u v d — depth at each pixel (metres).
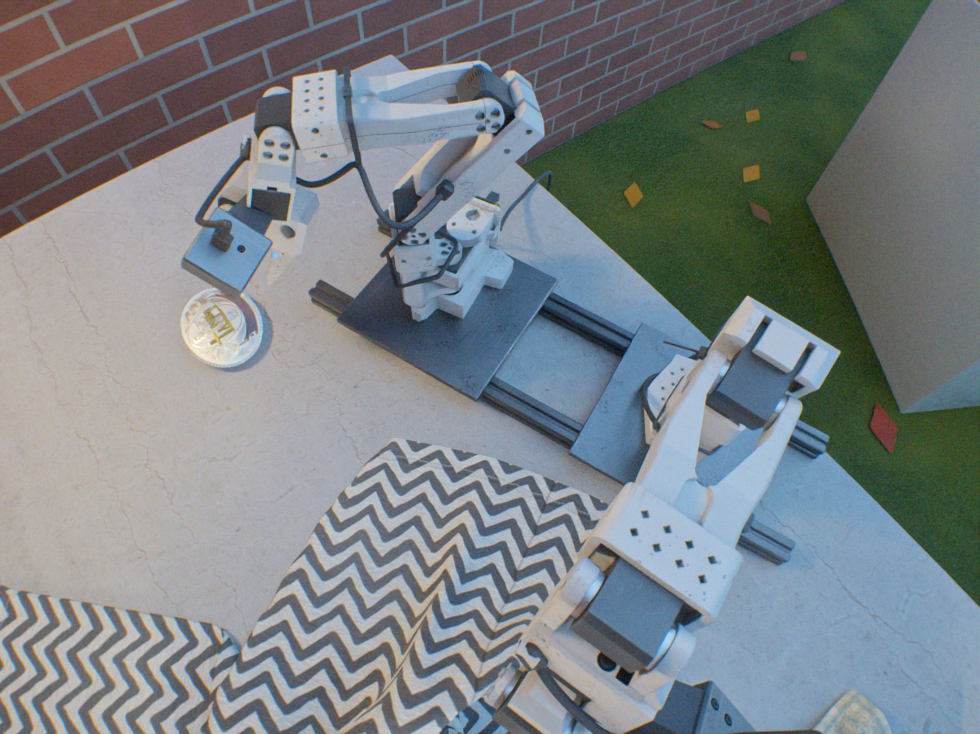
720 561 0.215
